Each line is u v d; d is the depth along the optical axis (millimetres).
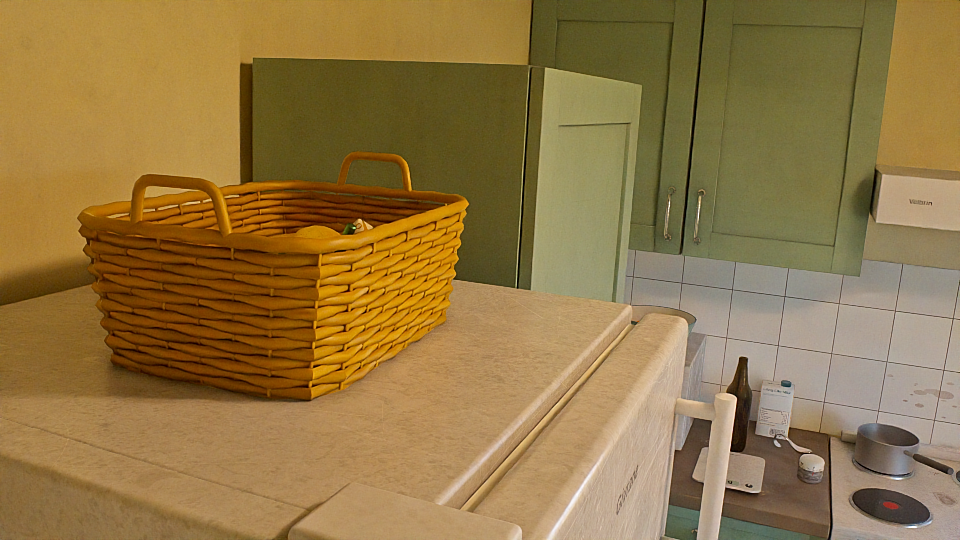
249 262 543
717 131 2060
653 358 724
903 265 2211
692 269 2447
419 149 1038
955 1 2056
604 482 533
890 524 1837
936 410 2239
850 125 1935
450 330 764
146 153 988
